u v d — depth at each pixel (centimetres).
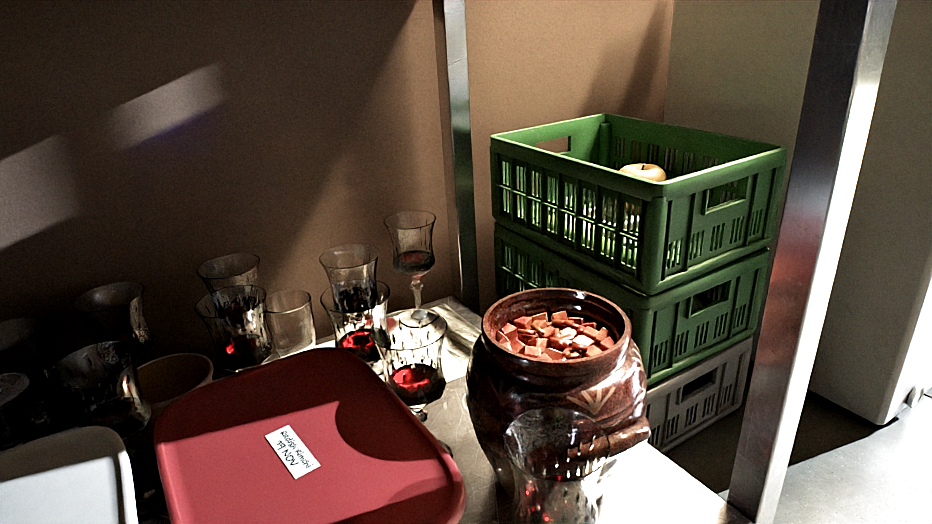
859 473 93.9
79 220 80.8
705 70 113.1
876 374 99.6
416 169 106.3
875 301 96.7
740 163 82.2
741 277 94.0
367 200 103.3
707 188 79.9
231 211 91.5
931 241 87.1
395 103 99.8
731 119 111.1
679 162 105.9
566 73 116.8
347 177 99.8
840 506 88.2
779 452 59.9
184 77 81.7
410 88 100.3
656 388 90.6
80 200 80.0
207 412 61.1
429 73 101.2
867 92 44.9
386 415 59.3
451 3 91.4
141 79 79.0
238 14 82.6
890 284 93.9
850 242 97.8
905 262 91.0
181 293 91.7
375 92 97.3
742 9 103.3
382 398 61.8
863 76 43.8
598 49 119.0
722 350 98.8
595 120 117.1
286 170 93.9
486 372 60.4
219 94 84.9
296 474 52.3
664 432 97.4
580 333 64.3
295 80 89.9
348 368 67.2
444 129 101.3
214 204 89.8
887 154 89.3
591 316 67.4
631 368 59.6
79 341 86.1
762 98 104.6
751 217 88.7
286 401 62.2
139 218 84.8
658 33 126.2
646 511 65.7
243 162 89.9
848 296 100.4
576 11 113.0
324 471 52.5
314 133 94.2
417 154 105.4
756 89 105.1
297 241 99.0
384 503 48.8
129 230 84.6
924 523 84.3
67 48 73.5
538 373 56.3
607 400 56.7
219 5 81.0
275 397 62.9
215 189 89.1
